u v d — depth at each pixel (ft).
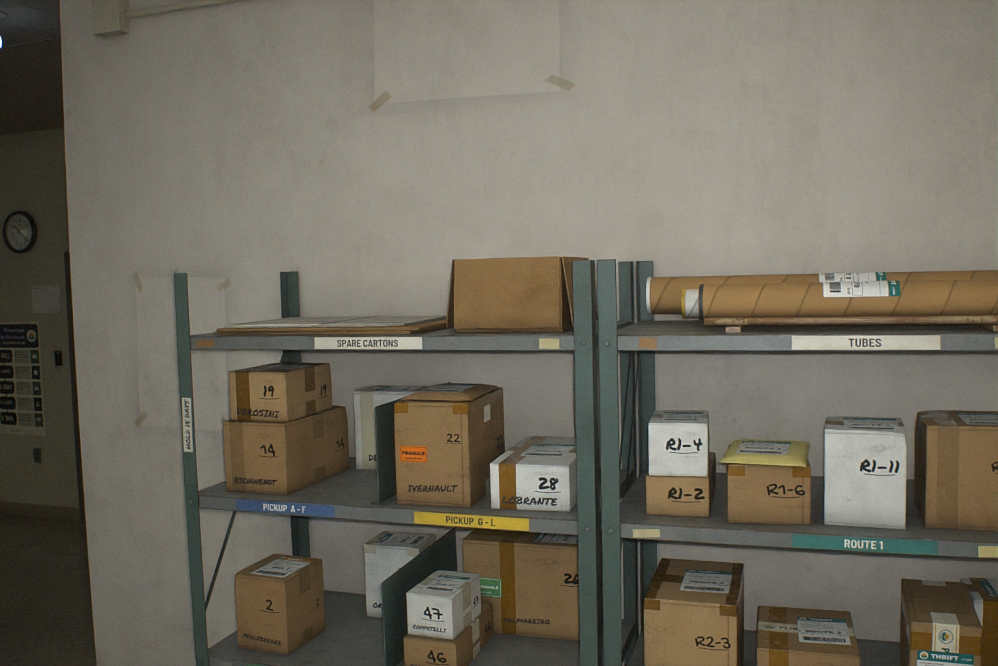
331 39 8.118
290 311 8.386
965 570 6.752
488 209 7.760
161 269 8.874
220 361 8.727
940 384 6.724
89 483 9.356
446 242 7.902
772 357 7.102
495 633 7.345
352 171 8.141
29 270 22.456
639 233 7.366
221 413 8.765
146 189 8.867
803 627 6.148
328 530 8.477
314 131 8.235
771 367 7.110
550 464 6.210
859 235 6.836
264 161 8.421
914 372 6.777
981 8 6.452
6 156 22.458
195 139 8.647
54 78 16.523
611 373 5.812
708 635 5.893
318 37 8.158
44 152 22.054
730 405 7.231
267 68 8.345
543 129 7.559
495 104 7.675
